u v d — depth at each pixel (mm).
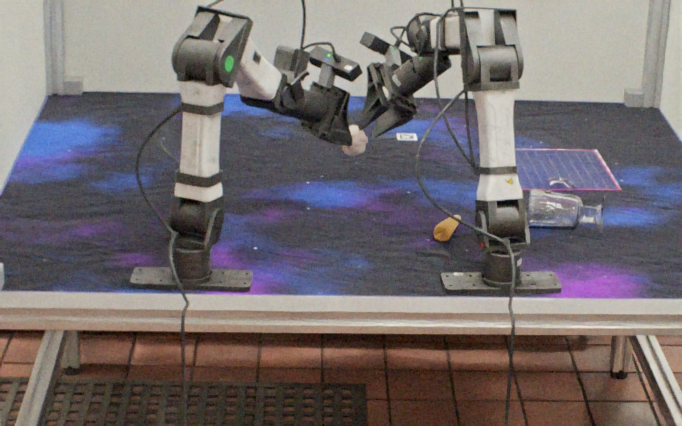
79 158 3238
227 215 2991
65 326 2661
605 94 3796
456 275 2762
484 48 2685
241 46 2610
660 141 3547
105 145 3320
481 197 2718
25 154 3244
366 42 3020
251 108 3605
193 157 2617
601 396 3934
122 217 2953
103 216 2952
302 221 2984
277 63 2872
